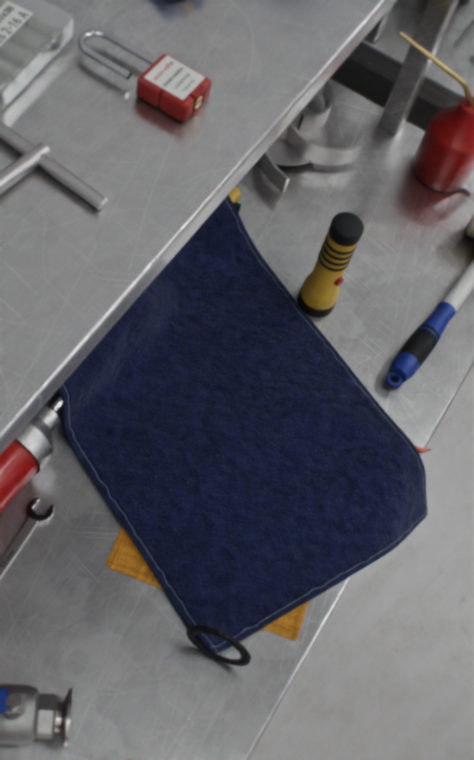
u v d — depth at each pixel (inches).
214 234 48.00
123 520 40.39
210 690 37.71
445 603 80.04
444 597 80.30
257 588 39.89
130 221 27.22
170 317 45.81
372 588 79.62
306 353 46.22
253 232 49.63
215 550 40.40
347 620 77.88
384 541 42.20
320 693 74.58
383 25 58.11
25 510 40.11
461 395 90.79
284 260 49.05
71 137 28.41
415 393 46.33
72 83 29.50
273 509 41.80
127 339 43.60
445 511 84.35
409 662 77.01
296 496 42.29
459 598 80.48
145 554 39.81
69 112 28.89
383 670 76.32
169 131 29.19
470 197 53.46
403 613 78.99
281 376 45.33
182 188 28.15
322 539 41.48
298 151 52.11
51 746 35.73
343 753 72.62
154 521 40.59
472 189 53.80
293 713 73.47
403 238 51.14
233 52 31.39
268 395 44.69
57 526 40.00
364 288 49.01
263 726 37.38
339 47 32.38
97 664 37.48
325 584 40.49
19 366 24.32
